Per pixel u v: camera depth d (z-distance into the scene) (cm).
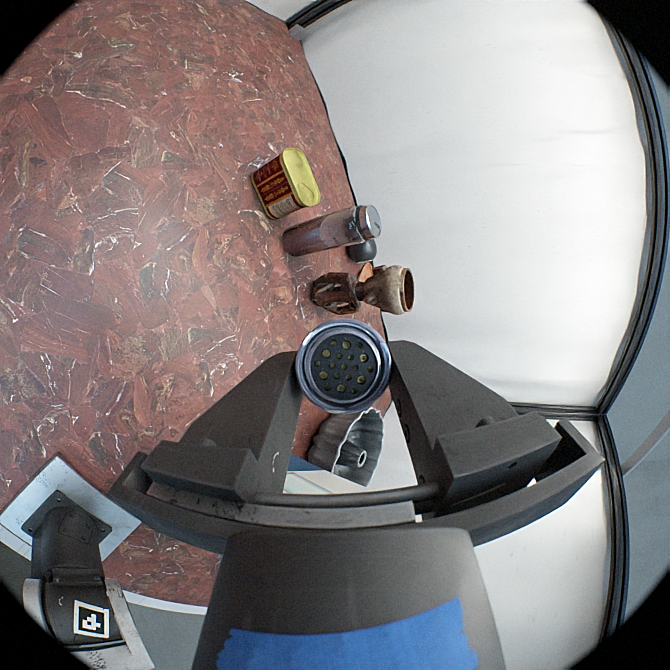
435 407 6.5
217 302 28.4
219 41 16.3
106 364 16.3
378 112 40.0
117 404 17.1
